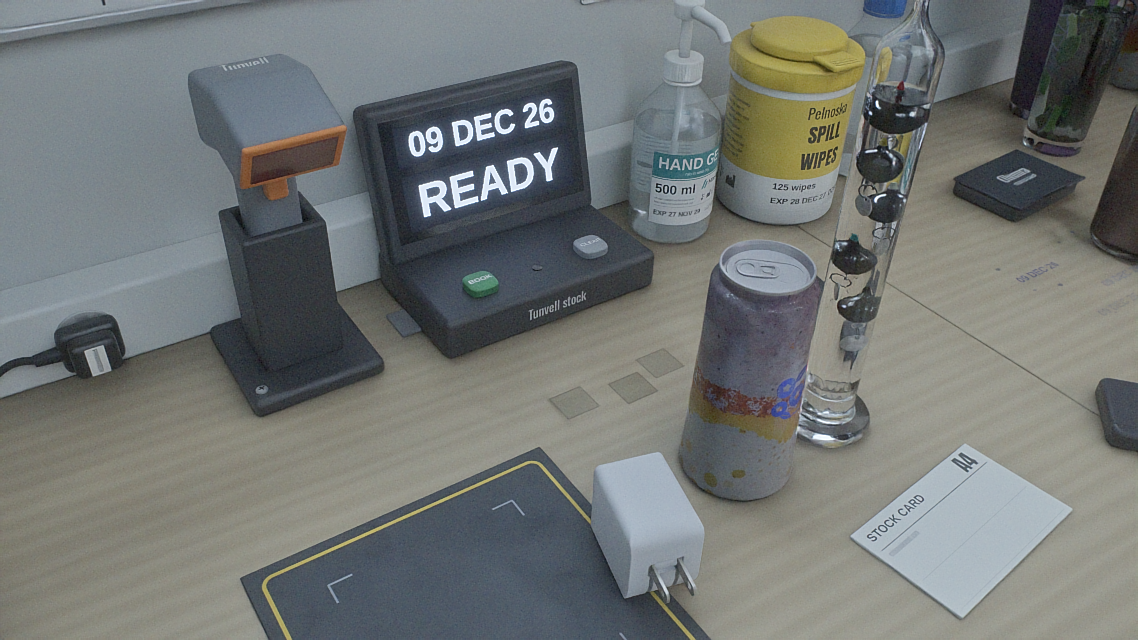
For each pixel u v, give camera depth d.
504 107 0.758
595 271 0.752
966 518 0.597
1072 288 0.809
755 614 0.539
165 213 0.704
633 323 0.755
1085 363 0.728
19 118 0.618
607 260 0.764
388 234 0.740
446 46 0.762
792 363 0.548
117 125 0.653
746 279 0.537
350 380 0.682
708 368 0.566
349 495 0.603
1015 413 0.681
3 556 0.559
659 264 0.823
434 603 0.538
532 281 0.738
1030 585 0.560
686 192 0.815
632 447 0.644
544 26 0.804
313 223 0.634
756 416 0.564
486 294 0.721
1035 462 0.642
